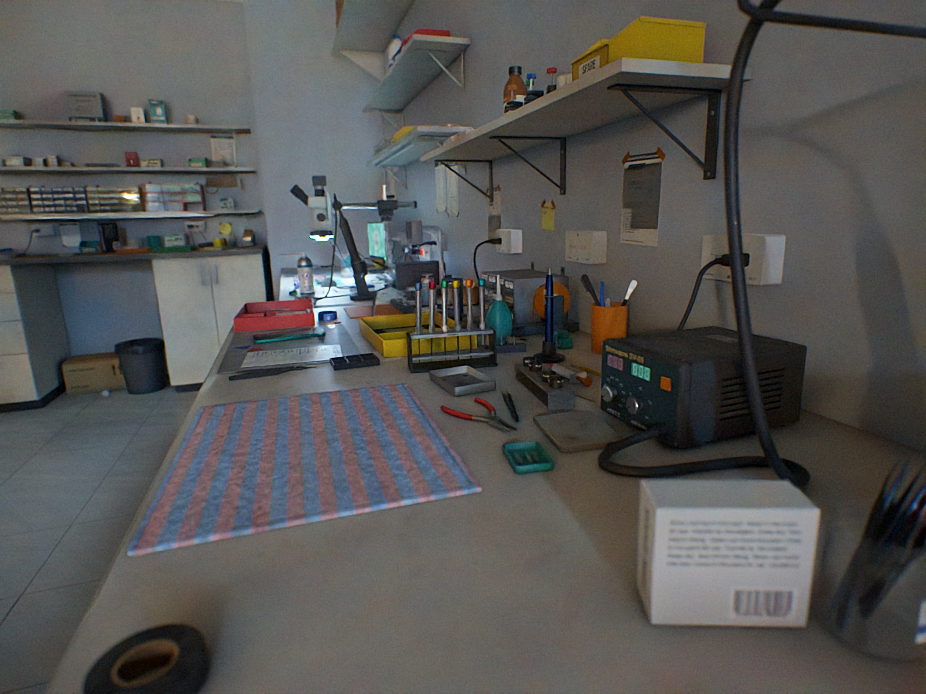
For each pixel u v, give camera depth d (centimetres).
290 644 35.4
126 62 354.3
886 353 64.2
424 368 98.8
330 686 32.2
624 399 69.7
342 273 269.9
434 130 184.6
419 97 255.1
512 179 162.2
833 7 66.4
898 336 62.8
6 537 191.2
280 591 40.6
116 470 241.7
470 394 85.0
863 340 66.6
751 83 78.6
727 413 63.7
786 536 34.2
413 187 283.5
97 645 35.8
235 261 341.3
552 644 34.8
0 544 187.0
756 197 79.6
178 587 41.4
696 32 81.4
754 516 34.1
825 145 68.9
